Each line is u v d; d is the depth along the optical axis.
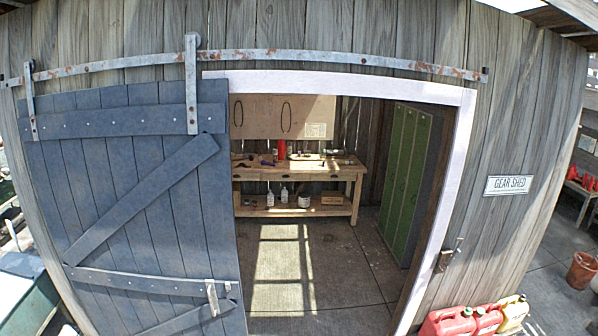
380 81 1.075
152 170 1.087
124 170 1.073
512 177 1.336
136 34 0.924
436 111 2.698
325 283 2.841
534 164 1.332
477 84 1.128
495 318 1.518
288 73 1.035
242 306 1.410
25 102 0.890
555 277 2.568
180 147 1.065
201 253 1.258
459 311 1.574
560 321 1.921
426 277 1.511
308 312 2.449
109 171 1.066
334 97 3.832
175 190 1.130
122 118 0.974
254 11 0.951
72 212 1.118
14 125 0.962
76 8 0.831
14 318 1.138
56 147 0.992
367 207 4.491
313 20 0.985
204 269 1.295
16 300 1.199
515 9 1.181
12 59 0.843
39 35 0.836
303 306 2.521
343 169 3.582
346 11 0.980
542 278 2.601
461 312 1.562
